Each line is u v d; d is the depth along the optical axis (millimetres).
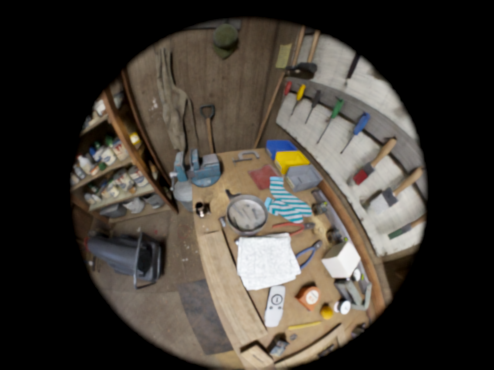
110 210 766
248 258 324
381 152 201
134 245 648
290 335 187
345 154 373
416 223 104
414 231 118
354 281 290
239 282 287
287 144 714
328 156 463
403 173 157
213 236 362
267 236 382
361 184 331
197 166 419
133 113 462
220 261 318
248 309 237
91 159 446
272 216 451
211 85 612
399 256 163
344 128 334
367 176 271
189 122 803
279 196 508
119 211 875
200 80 549
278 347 143
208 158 462
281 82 566
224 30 230
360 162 315
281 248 347
